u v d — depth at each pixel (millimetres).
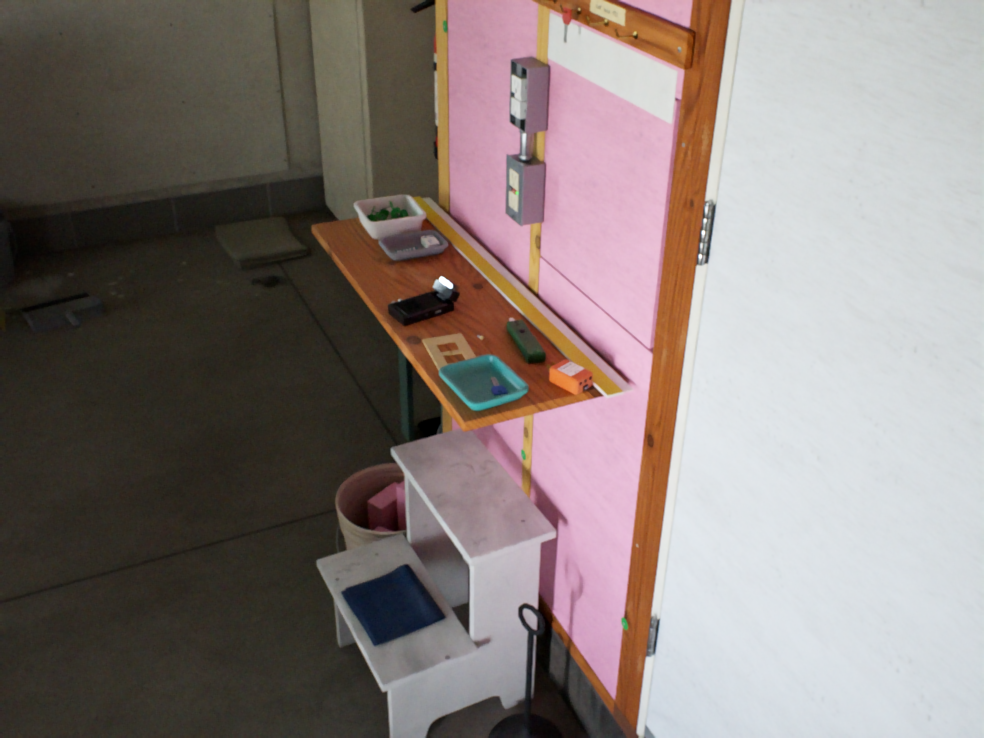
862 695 1316
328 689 2303
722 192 1355
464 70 2041
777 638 1463
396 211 2189
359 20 3593
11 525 2768
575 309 1821
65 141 4020
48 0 3762
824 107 1151
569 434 1957
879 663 1272
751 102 1263
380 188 3917
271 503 2854
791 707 1469
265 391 3338
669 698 1811
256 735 2198
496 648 2143
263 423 3184
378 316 1892
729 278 1381
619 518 1840
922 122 1032
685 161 1415
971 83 970
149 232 4339
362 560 2297
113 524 2774
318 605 2523
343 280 4020
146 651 2394
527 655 2004
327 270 4093
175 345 3582
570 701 2247
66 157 4051
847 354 1203
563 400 1652
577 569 2061
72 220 4182
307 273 4069
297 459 3028
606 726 2094
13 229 4103
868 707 1310
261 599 2539
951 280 1041
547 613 2260
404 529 2538
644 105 1480
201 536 2735
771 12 1197
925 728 1222
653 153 1488
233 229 4301
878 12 1053
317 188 4562
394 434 3140
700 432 1530
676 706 1793
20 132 3937
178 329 3678
